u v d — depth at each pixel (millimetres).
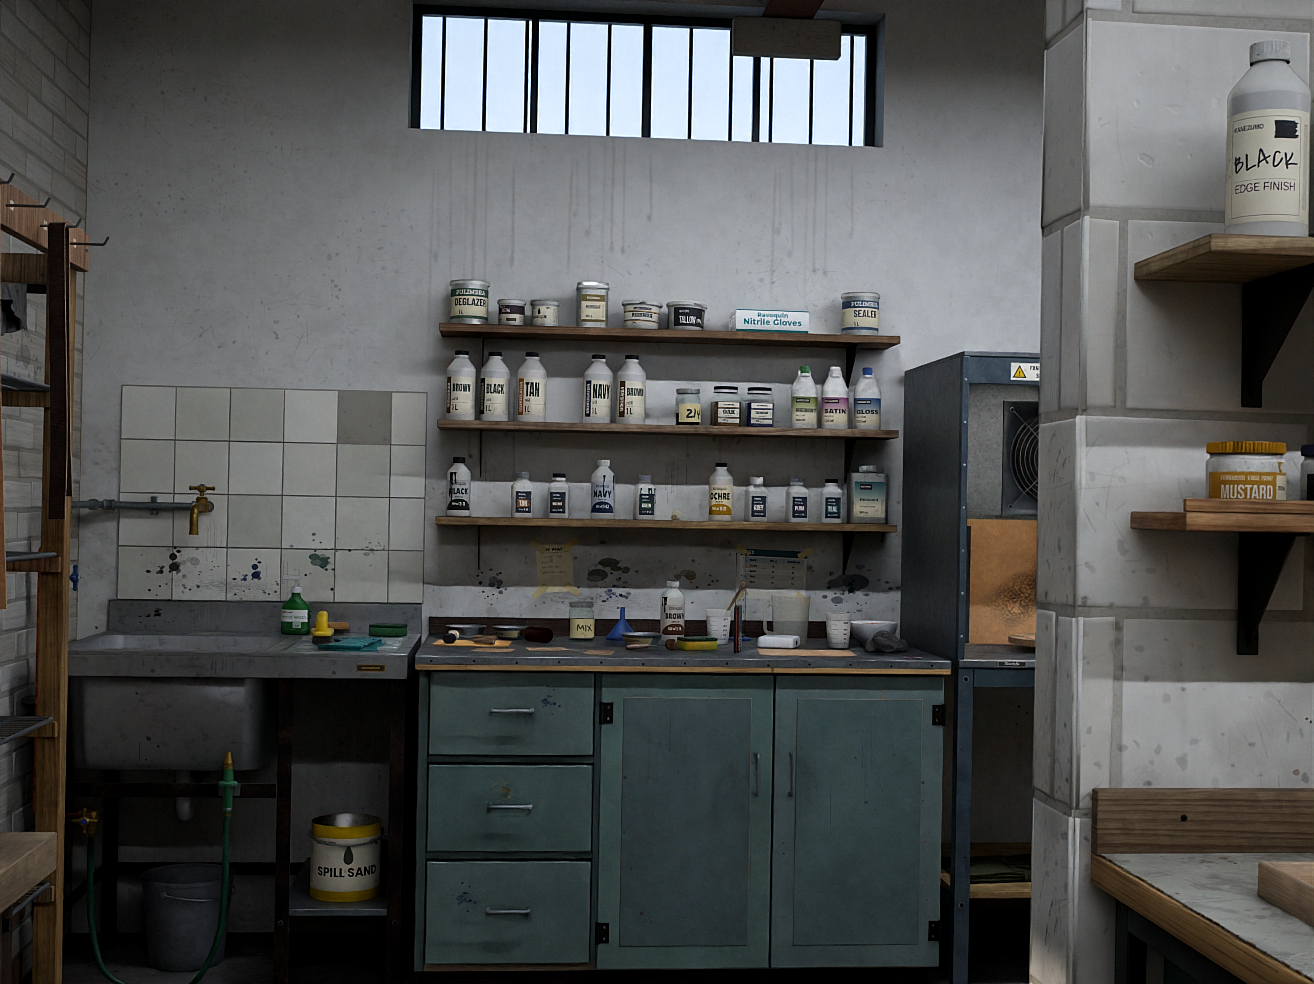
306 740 4567
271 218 4570
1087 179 1789
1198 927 1499
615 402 4656
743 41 4654
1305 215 1658
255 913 4550
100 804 4513
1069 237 1832
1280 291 1735
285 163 4575
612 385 4577
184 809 4198
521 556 4628
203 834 4539
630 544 4657
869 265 4728
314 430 4568
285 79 4577
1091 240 1791
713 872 4007
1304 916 1475
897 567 4729
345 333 4587
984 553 4612
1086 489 1787
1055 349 1873
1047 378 1899
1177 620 1798
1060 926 1817
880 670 4031
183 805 4195
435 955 3943
